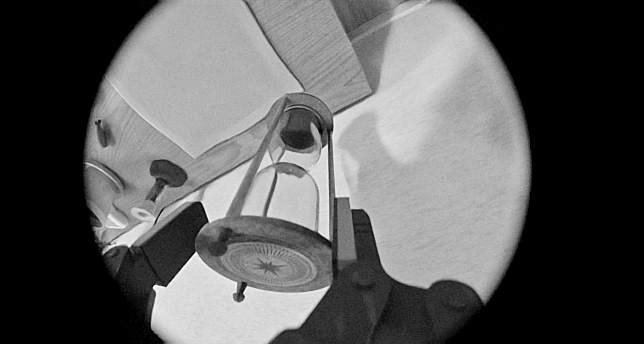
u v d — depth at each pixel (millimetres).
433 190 196
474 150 194
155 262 67
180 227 82
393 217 203
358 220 72
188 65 299
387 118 304
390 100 328
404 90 324
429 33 403
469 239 151
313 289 106
